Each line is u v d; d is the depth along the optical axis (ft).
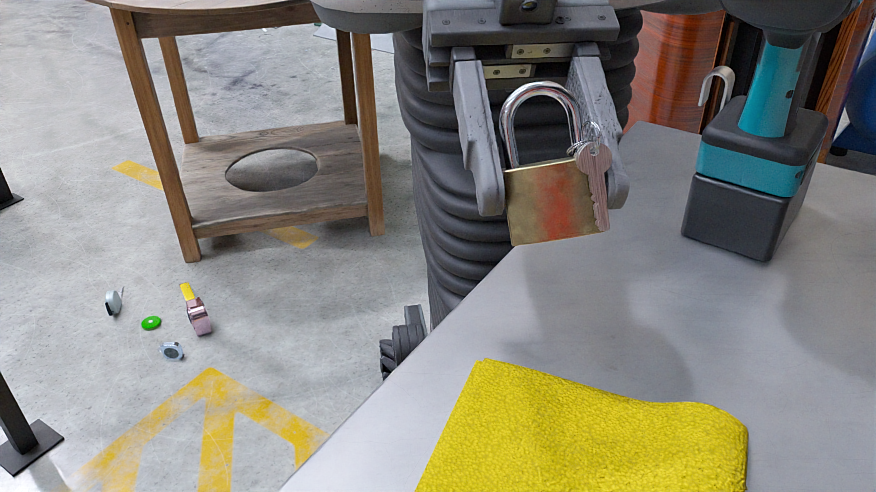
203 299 6.436
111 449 5.071
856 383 1.528
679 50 6.441
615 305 1.755
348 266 6.799
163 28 5.627
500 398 1.465
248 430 5.187
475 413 1.433
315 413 5.306
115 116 9.714
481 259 3.240
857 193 2.159
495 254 3.219
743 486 1.274
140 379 5.631
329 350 5.857
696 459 1.286
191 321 5.934
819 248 1.932
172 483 4.825
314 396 5.445
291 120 9.493
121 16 5.474
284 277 6.678
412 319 4.907
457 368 1.589
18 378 5.668
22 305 6.419
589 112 1.260
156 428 5.220
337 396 5.440
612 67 3.043
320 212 6.941
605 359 1.603
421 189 3.483
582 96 1.293
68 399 5.473
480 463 1.334
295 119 9.516
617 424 1.403
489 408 1.443
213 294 6.492
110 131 9.332
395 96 10.071
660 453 1.323
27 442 5.012
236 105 9.930
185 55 11.604
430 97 3.065
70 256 7.030
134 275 6.753
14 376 5.688
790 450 1.388
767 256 1.868
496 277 1.857
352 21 2.696
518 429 1.399
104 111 9.857
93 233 7.358
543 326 1.697
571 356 1.613
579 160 1.175
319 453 1.406
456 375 1.572
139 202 7.845
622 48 3.049
